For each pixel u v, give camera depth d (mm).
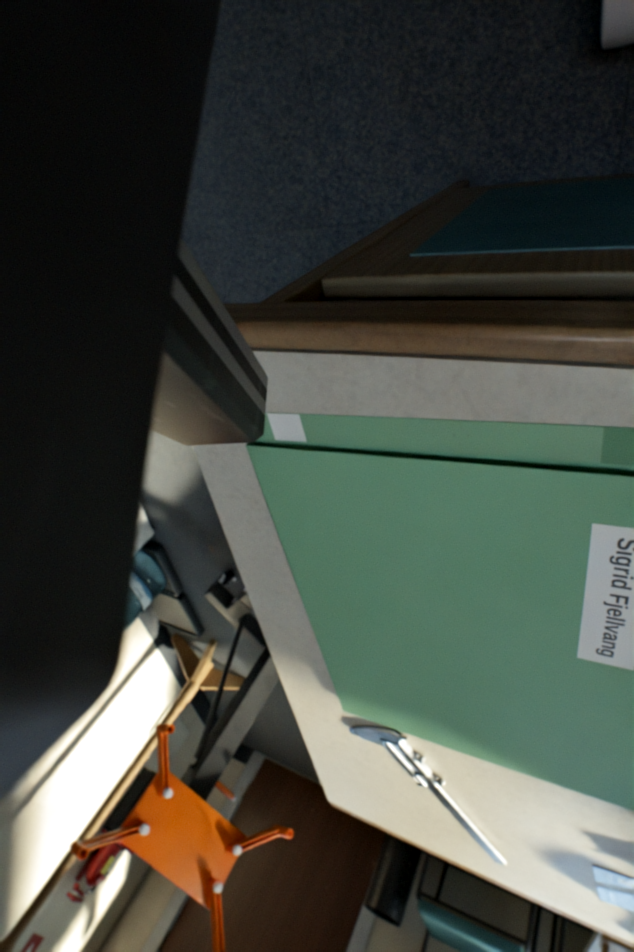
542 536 230
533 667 287
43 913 2121
